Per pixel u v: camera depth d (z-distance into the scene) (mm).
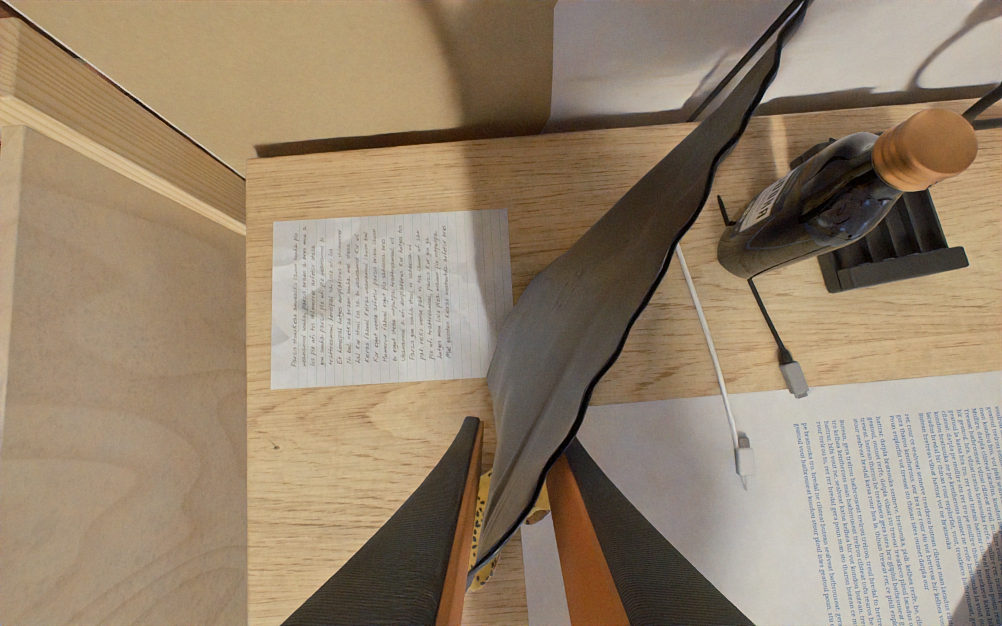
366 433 299
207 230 362
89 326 250
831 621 280
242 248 410
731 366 303
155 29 227
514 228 318
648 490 292
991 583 283
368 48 253
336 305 311
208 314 354
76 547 232
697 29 261
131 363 277
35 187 227
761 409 299
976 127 310
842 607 281
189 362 328
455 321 309
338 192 323
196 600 315
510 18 240
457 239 317
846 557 286
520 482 94
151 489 284
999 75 336
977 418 297
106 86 257
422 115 323
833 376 302
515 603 283
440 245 316
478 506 263
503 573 286
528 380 131
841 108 365
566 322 128
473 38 252
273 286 313
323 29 237
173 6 215
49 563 218
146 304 292
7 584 200
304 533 290
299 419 300
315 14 226
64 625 223
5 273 213
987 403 299
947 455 294
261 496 293
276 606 284
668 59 285
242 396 391
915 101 364
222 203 360
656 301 310
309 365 305
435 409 301
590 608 51
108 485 254
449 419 300
